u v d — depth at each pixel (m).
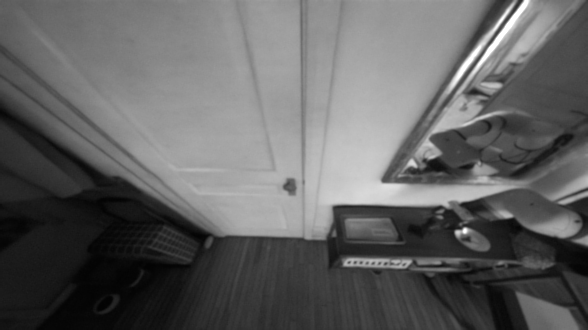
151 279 1.347
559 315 0.908
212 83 0.469
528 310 0.928
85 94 0.508
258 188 0.910
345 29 0.361
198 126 0.591
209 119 0.566
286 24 0.359
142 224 1.071
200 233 1.610
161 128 0.605
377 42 0.377
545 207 0.486
